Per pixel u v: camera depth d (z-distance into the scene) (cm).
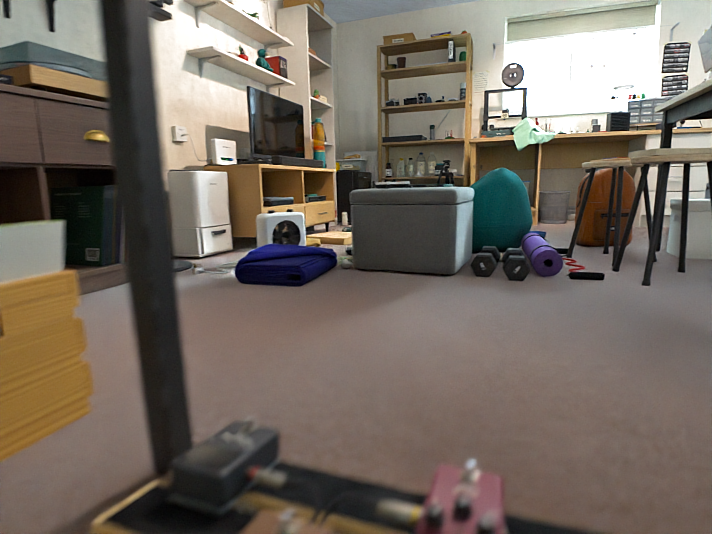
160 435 52.1
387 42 405.7
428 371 83.4
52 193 169.1
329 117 384.2
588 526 44.2
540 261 162.6
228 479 41.1
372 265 179.4
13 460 57.1
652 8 353.4
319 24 360.2
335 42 449.1
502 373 81.6
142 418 67.9
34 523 45.9
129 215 47.2
